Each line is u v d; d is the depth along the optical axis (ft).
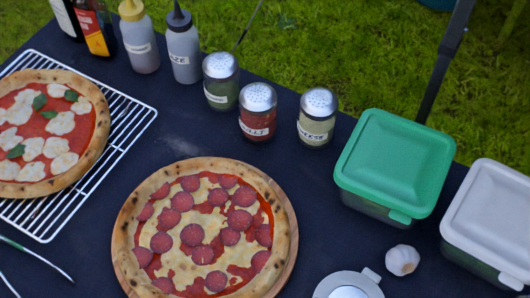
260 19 7.205
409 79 6.647
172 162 3.183
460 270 2.812
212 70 3.113
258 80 3.520
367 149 2.861
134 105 3.414
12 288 2.707
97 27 3.350
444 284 2.772
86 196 2.976
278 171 3.145
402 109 6.394
